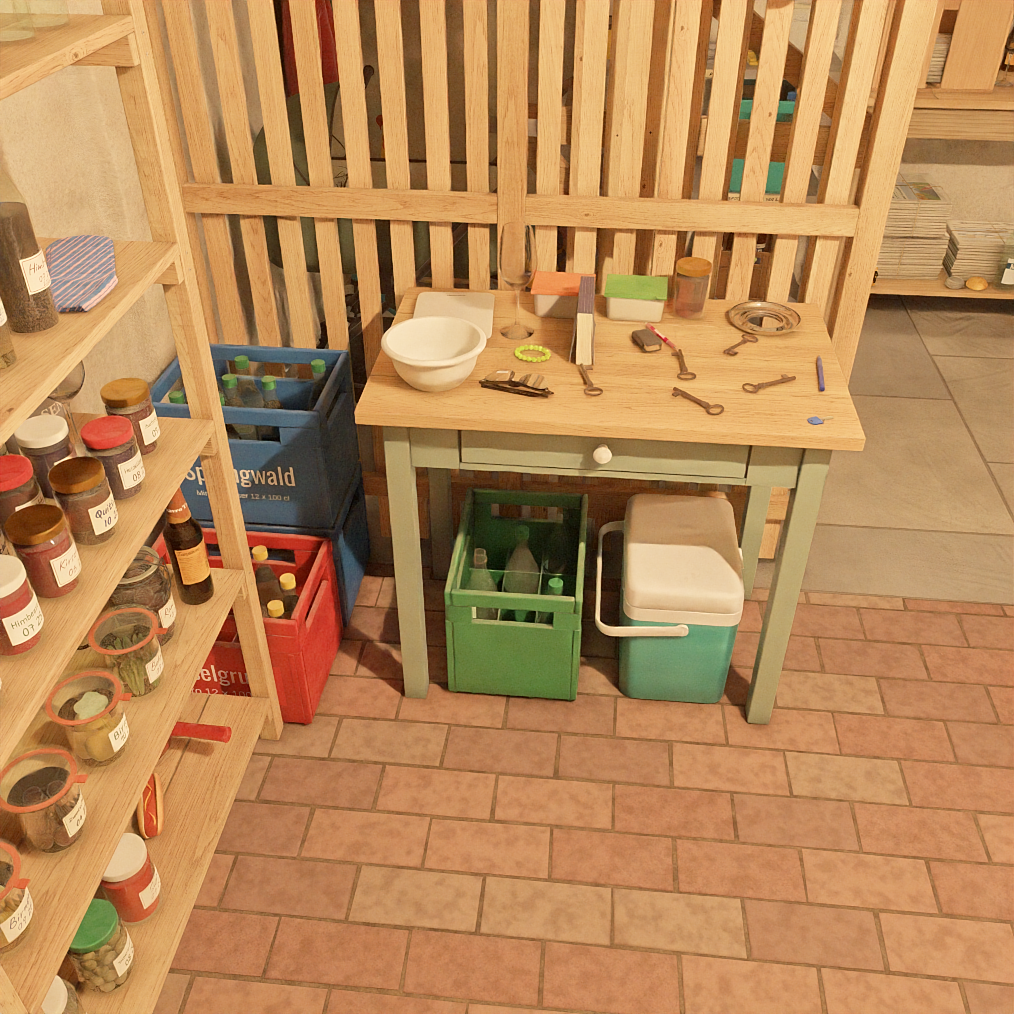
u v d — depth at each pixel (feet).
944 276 12.486
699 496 8.401
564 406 6.059
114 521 4.738
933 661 7.984
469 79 6.690
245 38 9.472
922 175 12.471
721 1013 5.717
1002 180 12.790
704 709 7.575
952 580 8.786
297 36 6.637
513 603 7.064
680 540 7.440
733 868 6.475
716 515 7.691
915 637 8.204
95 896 5.803
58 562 4.320
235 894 6.324
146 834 6.055
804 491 6.184
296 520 7.591
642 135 6.794
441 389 6.170
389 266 9.343
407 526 6.662
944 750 7.256
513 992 5.815
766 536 8.685
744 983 5.858
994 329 12.745
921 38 6.195
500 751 7.247
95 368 6.981
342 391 7.791
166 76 6.897
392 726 7.436
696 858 6.534
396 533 6.707
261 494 7.475
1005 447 10.515
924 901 6.286
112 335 7.191
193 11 8.223
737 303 7.237
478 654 7.399
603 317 7.049
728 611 7.019
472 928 6.138
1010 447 10.515
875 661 7.984
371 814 6.810
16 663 4.127
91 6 6.283
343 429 7.762
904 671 7.895
